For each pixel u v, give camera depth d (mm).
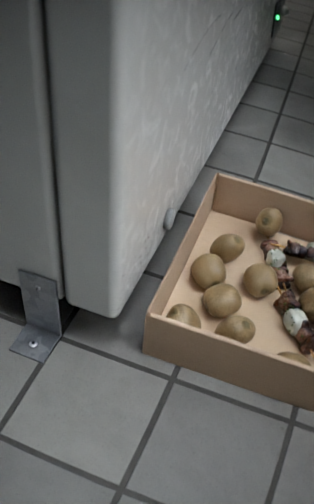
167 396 607
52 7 346
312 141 990
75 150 444
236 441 565
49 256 566
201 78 602
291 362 543
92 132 421
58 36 364
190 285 719
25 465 552
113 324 678
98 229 503
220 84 724
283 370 555
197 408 595
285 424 576
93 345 657
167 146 555
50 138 453
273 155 945
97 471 547
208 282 691
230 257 720
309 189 874
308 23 1597
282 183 884
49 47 377
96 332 670
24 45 382
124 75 376
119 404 601
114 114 400
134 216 524
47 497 528
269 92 1141
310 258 714
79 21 347
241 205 792
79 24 349
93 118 410
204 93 642
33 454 561
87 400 605
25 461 556
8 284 728
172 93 506
